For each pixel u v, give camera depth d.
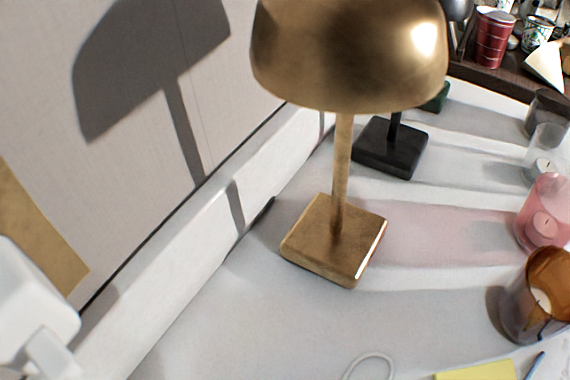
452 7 0.228
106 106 0.179
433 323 0.267
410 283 0.295
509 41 0.703
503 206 0.345
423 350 0.252
